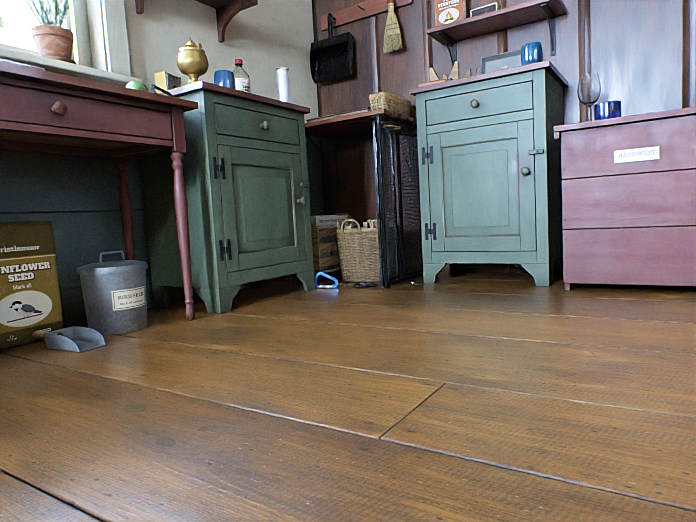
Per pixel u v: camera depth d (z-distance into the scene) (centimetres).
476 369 98.8
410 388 90.0
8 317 139.4
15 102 120.4
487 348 113.4
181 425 79.2
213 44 226.0
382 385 92.4
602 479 57.1
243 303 195.3
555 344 113.7
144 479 62.9
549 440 67.2
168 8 205.8
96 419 83.7
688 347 105.5
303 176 215.2
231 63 235.2
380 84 269.8
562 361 100.9
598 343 112.3
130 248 179.8
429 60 253.8
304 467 63.5
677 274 162.5
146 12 197.1
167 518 54.2
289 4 271.1
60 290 168.6
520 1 226.7
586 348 109.1
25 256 143.2
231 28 235.3
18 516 56.2
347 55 273.2
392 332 133.9
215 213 173.6
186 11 213.4
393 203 233.2
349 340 127.5
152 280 194.9
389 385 92.2
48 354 130.6
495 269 246.1
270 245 198.5
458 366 101.4
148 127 151.1
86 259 176.6
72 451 72.0
